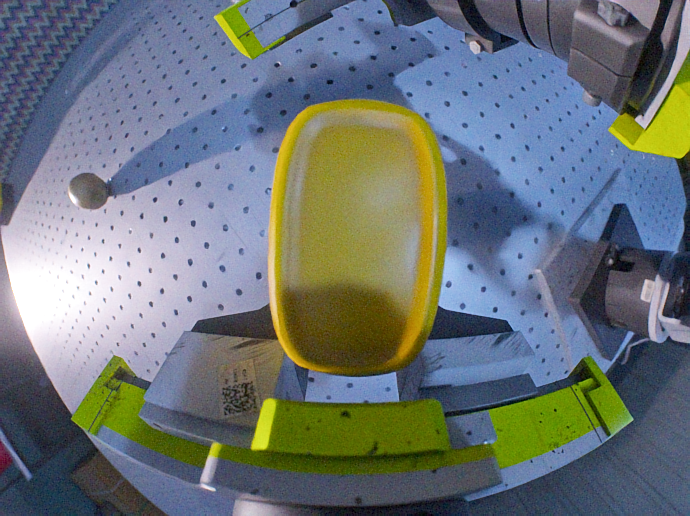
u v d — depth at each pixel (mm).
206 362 58
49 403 814
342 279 51
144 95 181
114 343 205
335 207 50
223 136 187
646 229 192
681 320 76
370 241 51
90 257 197
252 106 185
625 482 379
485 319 77
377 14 175
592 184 188
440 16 60
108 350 206
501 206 192
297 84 183
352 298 51
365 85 183
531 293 198
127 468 230
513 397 56
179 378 52
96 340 206
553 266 185
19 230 193
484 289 201
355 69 183
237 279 198
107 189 180
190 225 194
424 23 176
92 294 200
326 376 205
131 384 60
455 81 182
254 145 188
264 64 181
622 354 1008
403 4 69
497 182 190
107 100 180
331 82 187
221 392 50
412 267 51
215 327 74
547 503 651
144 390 55
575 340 192
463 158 189
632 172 185
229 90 183
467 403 57
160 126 185
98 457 605
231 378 54
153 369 207
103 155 186
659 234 193
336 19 176
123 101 181
